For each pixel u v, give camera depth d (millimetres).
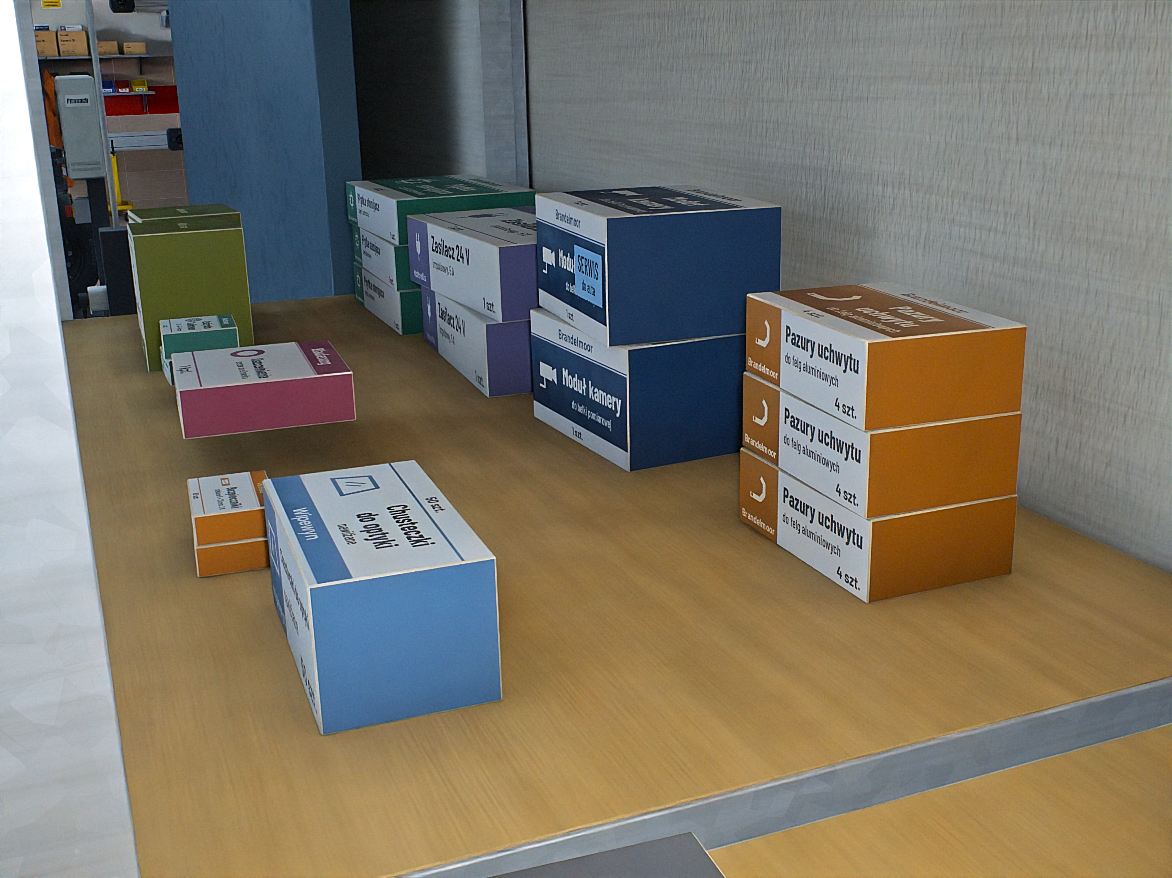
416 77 1729
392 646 474
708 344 761
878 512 564
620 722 479
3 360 290
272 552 567
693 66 990
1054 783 432
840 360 564
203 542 617
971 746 469
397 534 504
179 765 457
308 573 468
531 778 443
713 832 434
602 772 446
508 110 1363
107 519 704
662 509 698
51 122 8493
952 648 530
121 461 805
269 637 556
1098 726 492
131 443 842
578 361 801
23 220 284
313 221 1542
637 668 520
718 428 779
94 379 1014
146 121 13883
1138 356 610
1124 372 619
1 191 281
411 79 1754
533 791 436
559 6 1226
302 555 485
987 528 588
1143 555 623
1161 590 580
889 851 398
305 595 465
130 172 13954
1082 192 630
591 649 538
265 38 1604
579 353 797
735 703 490
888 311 599
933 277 748
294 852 405
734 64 931
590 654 533
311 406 761
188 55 2008
